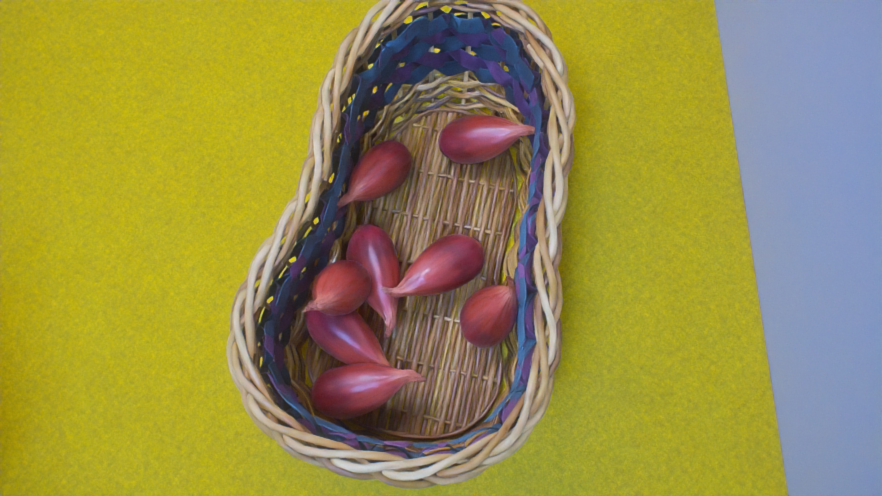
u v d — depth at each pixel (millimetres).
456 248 751
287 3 875
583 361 773
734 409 760
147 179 825
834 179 621
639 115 837
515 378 658
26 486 749
